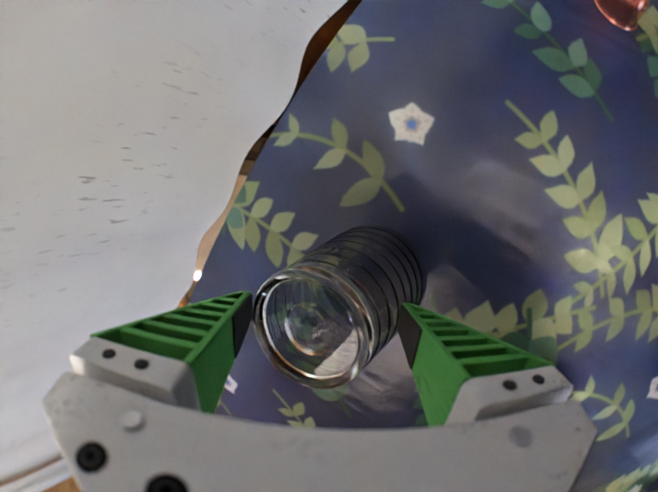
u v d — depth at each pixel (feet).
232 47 0.500
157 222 0.681
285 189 0.781
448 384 0.260
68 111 0.315
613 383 0.430
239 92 0.591
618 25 0.297
